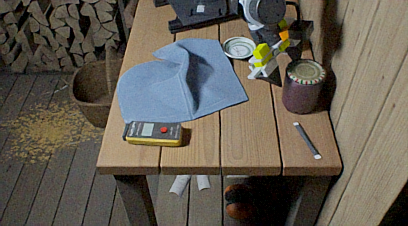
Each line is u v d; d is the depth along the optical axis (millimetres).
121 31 2131
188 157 846
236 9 805
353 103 773
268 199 1481
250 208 1390
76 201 1742
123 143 876
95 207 1719
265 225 1408
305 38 790
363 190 720
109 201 1739
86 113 1931
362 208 725
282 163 839
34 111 2134
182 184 1514
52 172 1852
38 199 1752
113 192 1771
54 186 1798
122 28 2153
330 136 880
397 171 585
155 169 842
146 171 849
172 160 841
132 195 962
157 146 868
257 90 988
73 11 1968
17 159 1909
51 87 2266
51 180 1821
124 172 853
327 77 961
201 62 1045
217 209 1456
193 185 1530
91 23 2024
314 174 847
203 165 832
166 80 979
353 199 773
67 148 1951
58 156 1917
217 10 1162
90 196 1758
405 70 560
